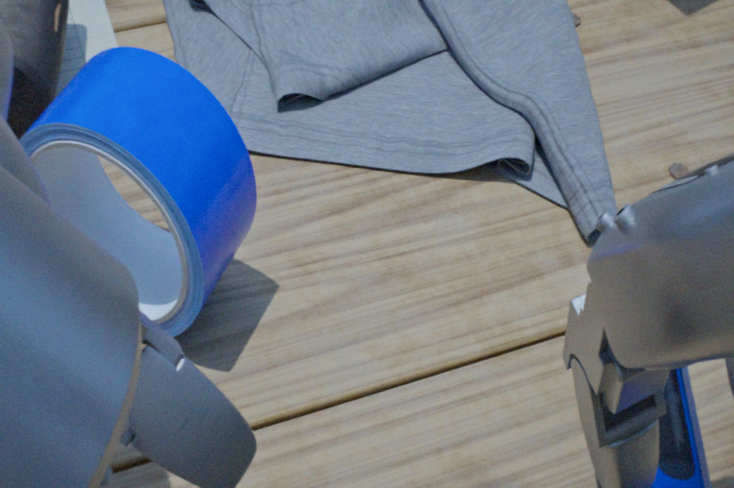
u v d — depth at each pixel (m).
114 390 0.187
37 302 0.180
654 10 0.697
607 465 0.389
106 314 0.190
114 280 0.197
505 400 0.502
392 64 0.630
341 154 0.590
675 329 0.294
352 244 0.554
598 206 0.562
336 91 0.614
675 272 0.288
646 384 0.361
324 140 0.595
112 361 0.188
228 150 0.473
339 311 0.526
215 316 0.519
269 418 0.488
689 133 0.626
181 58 0.629
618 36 0.677
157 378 0.306
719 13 0.700
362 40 0.629
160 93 0.462
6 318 0.175
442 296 0.537
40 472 0.179
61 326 0.182
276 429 0.483
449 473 0.476
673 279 0.289
